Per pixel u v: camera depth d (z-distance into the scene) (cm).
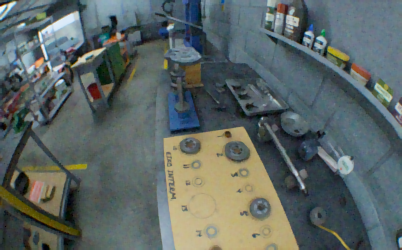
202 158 51.8
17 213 30.7
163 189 43.4
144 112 210.2
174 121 62.7
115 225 100.8
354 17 22.9
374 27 17.0
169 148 54.6
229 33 137.7
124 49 316.3
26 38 267.6
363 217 27.6
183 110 58.9
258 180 45.4
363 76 24.3
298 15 41.4
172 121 62.7
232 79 86.1
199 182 45.3
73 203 106.4
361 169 33.6
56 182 101.6
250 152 53.5
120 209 112.7
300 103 67.5
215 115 68.1
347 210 32.3
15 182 75.0
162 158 51.6
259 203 38.1
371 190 27.3
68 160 143.4
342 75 30.0
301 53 58.3
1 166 32.2
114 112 211.2
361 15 19.7
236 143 55.4
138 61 368.0
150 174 141.8
